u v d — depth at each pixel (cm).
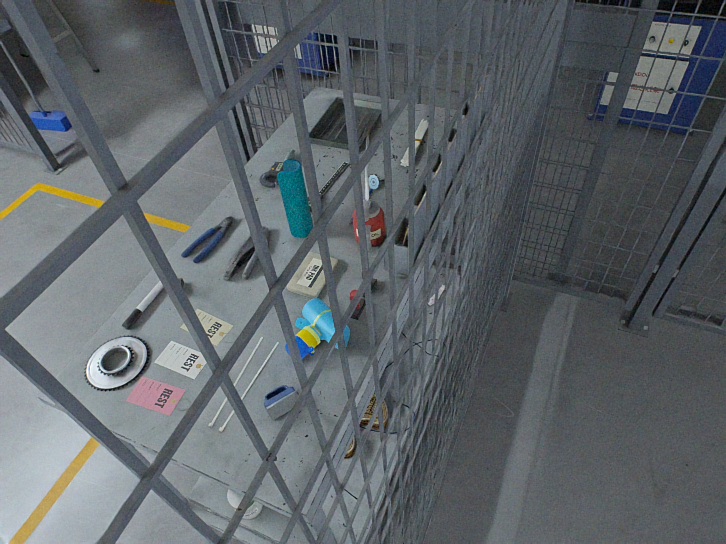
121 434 94.3
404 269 112.8
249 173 142.1
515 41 76.6
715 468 171.1
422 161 140.3
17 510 177.8
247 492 28.7
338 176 138.2
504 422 186.4
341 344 37.8
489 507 168.0
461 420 174.4
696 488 167.5
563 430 183.0
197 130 16.8
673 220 166.1
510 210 142.5
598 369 197.5
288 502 36.3
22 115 278.1
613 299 202.4
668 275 181.2
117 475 183.4
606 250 236.3
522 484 172.0
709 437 177.9
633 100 282.4
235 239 125.5
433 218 121.4
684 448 176.0
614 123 158.4
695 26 246.8
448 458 166.3
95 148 13.8
